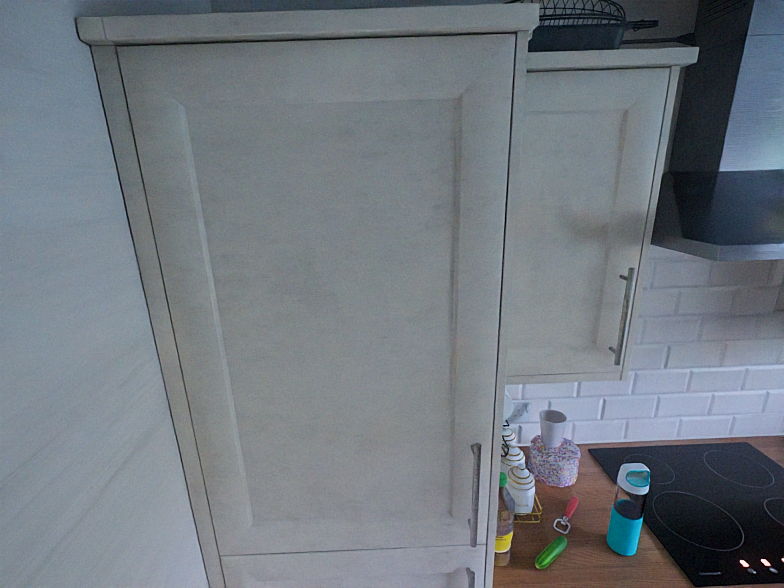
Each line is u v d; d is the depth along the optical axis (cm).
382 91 62.7
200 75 61.5
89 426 57.4
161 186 66.3
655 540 111.8
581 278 100.2
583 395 146.4
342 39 60.5
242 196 67.6
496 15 58.2
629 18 111.6
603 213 95.5
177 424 80.2
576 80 86.2
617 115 89.1
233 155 65.6
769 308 137.6
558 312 102.8
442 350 76.9
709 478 132.3
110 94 62.3
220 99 62.6
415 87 62.6
